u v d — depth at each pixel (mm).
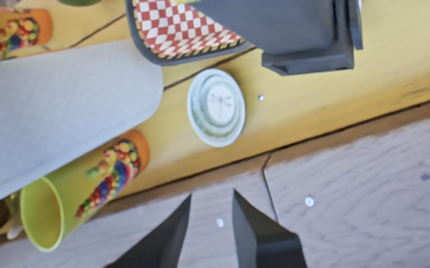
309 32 131
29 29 446
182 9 386
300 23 120
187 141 389
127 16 364
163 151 404
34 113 251
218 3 99
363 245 263
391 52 300
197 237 325
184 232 175
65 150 280
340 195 270
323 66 186
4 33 414
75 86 290
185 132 390
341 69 198
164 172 403
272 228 152
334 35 160
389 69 301
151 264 123
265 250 140
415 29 292
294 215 286
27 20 445
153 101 389
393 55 300
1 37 411
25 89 253
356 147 265
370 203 261
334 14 221
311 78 330
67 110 276
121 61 352
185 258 331
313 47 156
